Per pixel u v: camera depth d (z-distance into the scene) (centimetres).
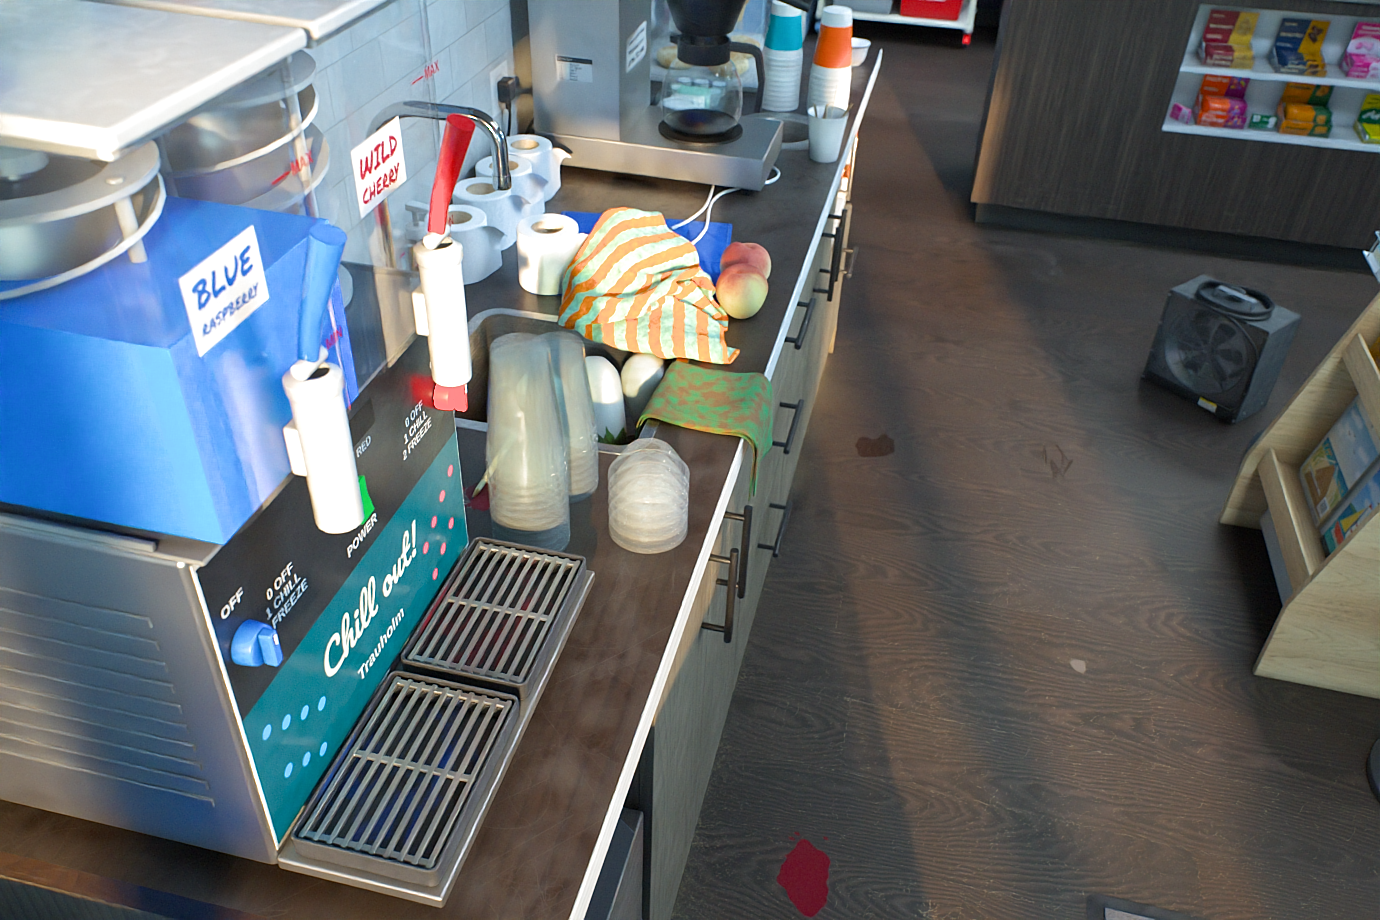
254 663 79.5
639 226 170.7
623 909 136.6
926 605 252.1
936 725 224.4
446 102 181.9
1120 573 263.2
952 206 430.3
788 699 228.5
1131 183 392.5
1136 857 201.9
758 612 248.4
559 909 92.2
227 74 63.0
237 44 66.4
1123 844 203.9
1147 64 369.5
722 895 192.7
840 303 365.0
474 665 105.9
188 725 82.9
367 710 100.8
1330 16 365.2
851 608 250.5
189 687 80.1
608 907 127.7
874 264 388.5
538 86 206.9
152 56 64.0
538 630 112.2
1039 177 398.8
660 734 135.9
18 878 97.4
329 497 77.6
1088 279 384.5
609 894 128.6
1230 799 212.8
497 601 113.0
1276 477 256.6
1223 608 254.9
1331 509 244.2
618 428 160.6
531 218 176.6
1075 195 399.5
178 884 93.1
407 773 97.9
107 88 59.6
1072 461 298.5
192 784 87.2
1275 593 259.6
